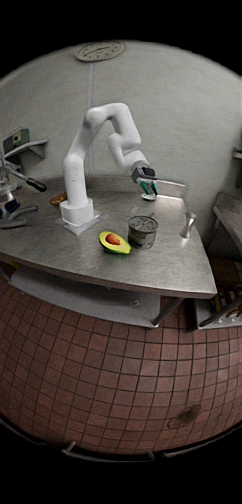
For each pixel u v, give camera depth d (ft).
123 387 2.044
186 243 1.513
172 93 0.976
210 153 1.713
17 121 1.406
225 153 1.571
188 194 2.509
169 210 2.131
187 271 1.208
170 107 1.251
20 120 1.411
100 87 1.048
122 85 0.999
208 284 1.088
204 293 1.040
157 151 2.020
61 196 2.234
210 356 2.394
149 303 3.001
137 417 1.291
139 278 1.155
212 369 2.061
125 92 1.139
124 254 1.363
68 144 2.108
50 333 2.979
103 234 1.354
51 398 1.485
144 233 1.322
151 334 3.143
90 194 2.598
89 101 1.323
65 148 2.180
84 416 1.233
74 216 1.603
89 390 1.918
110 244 1.301
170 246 1.466
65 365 2.367
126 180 2.513
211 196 2.366
